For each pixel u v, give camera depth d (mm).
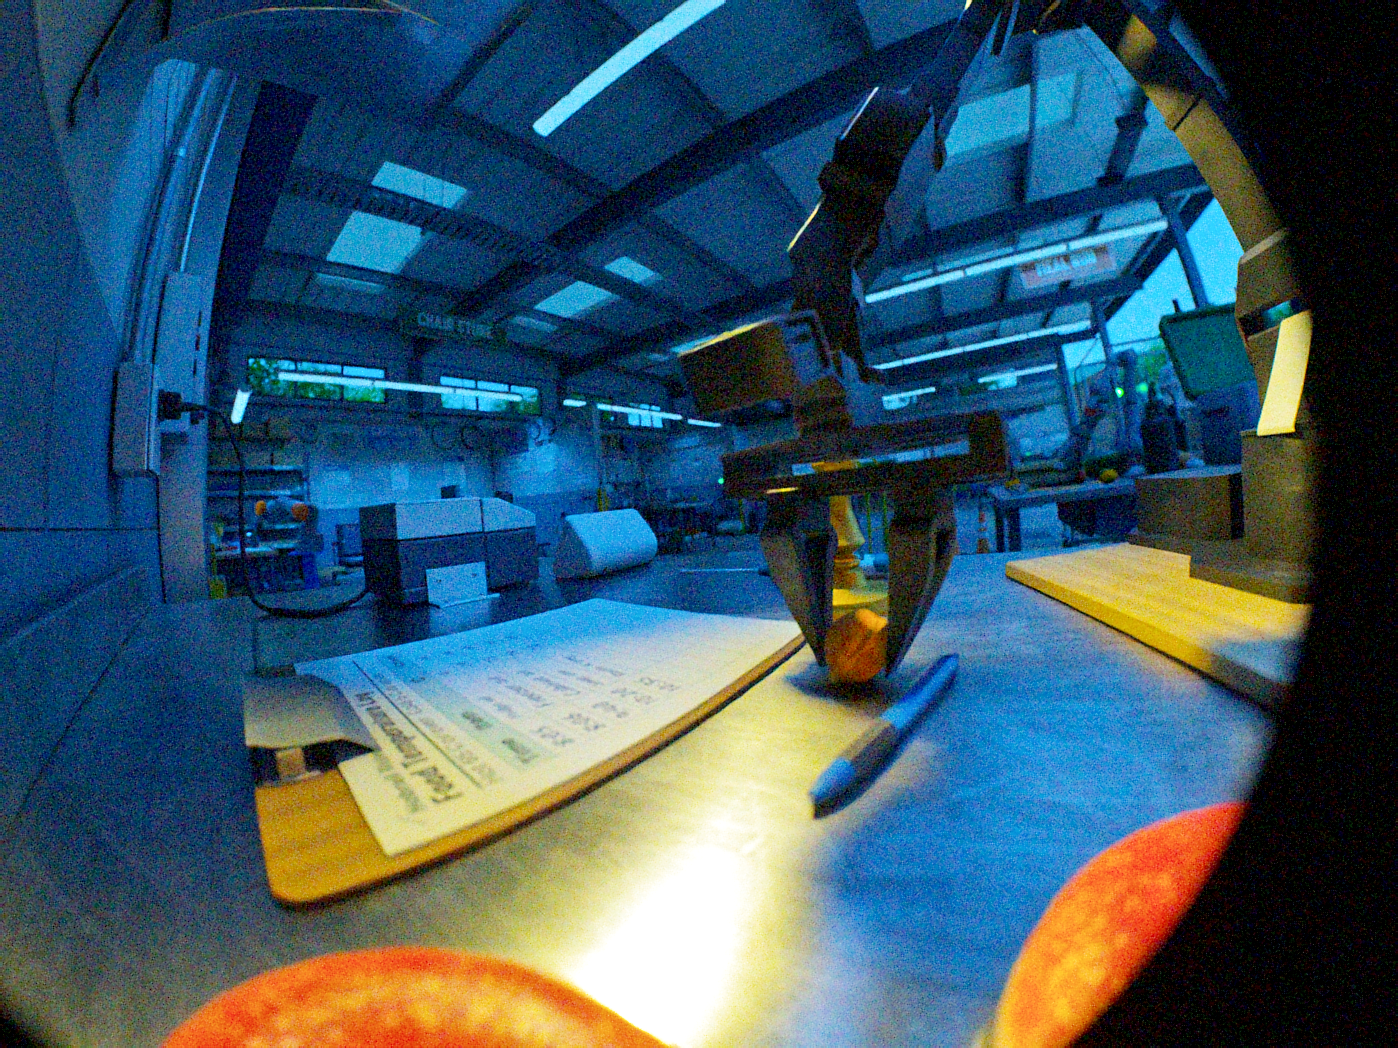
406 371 7519
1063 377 7636
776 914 70
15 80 73
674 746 160
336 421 6513
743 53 2499
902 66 2057
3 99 71
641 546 648
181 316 635
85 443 268
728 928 70
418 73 344
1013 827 65
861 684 178
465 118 3130
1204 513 130
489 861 103
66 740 128
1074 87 1843
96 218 222
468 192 4246
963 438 164
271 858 90
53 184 139
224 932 63
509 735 174
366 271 5348
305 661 290
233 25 187
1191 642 75
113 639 260
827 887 74
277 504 3875
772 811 109
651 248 5508
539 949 71
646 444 11251
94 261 239
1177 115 81
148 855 81
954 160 3273
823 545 225
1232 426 552
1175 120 84
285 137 1389
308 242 4516
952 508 166
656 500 8364
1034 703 112
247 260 2161
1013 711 113
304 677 214
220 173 834
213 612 448
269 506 3953
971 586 276
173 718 176
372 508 542
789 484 217
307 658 297
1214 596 87
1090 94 1746
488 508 565
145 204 368
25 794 81
